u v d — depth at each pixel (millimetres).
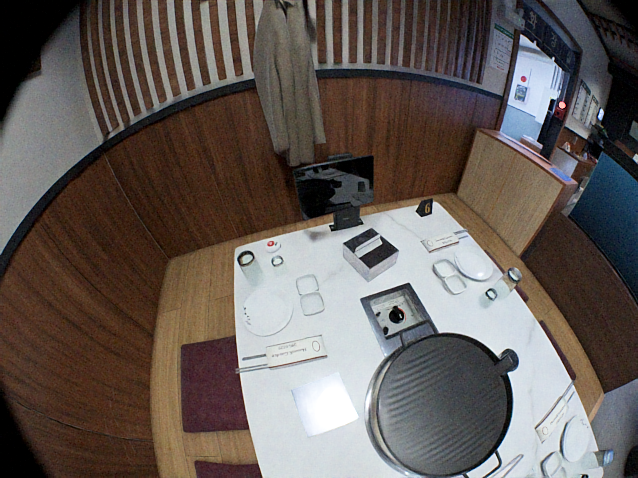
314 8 499
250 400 410
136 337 678
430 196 1582
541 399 352
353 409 402
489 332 511
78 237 409
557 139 1484
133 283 761
